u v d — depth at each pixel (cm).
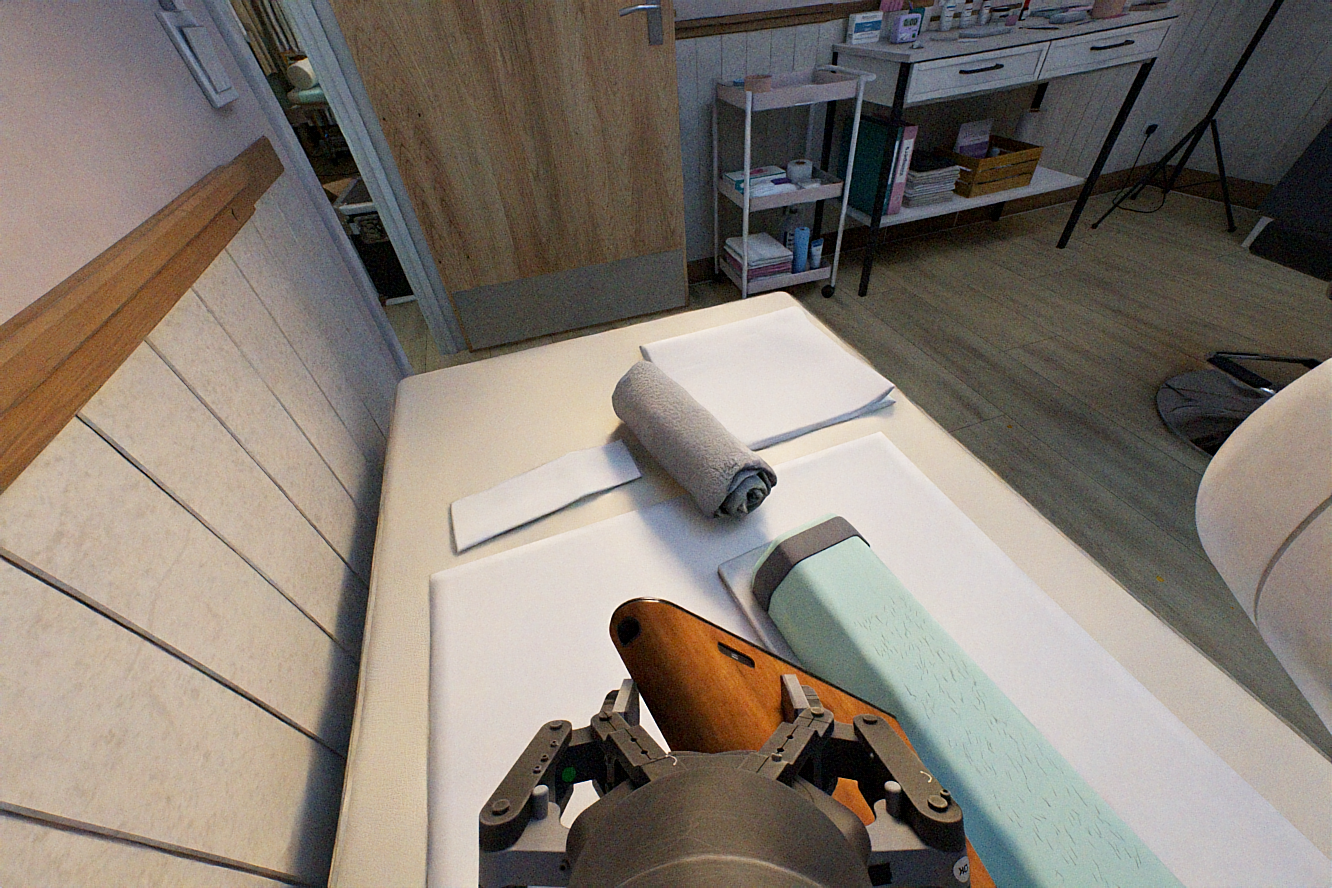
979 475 53.9
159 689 31.9
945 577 45.1
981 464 55.9
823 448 58.3
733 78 189.2
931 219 257.4
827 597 37.1
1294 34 230.1
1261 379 123.0
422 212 168.6
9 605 25.8
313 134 511.5
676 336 78.2
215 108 59.8
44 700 26.1
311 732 44.5
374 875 32.8
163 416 38.0
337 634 52.5
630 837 10.8
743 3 176.3
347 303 82.1
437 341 201.9
